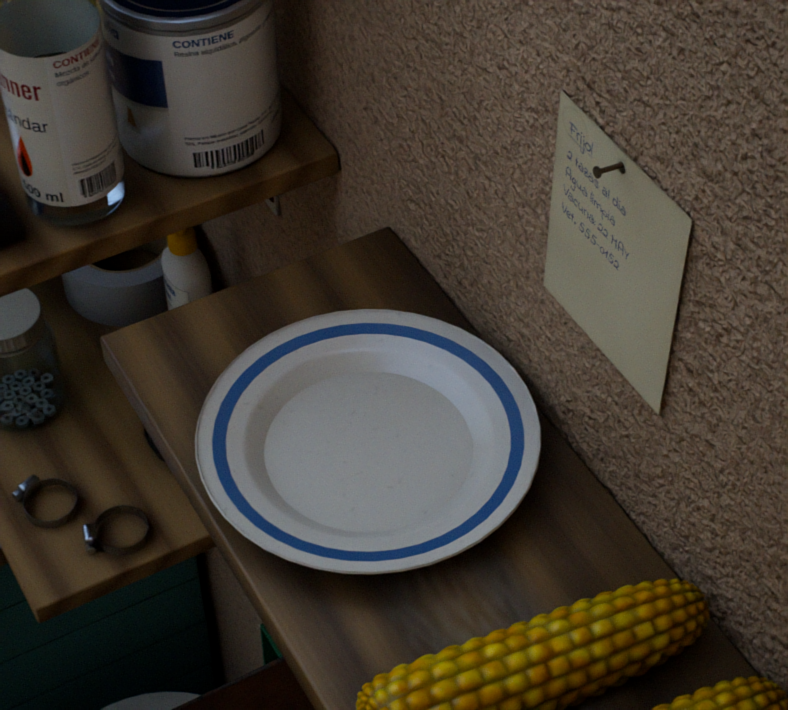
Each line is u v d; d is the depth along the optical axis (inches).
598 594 33.28
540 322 36.73
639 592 32.91
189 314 40.37
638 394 33.83
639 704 32.97
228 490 35.85
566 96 31.76
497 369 38.09
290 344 38.74
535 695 31.57
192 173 42.84
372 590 34.88
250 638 77.62
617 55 29.76
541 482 36.76
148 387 38.78
